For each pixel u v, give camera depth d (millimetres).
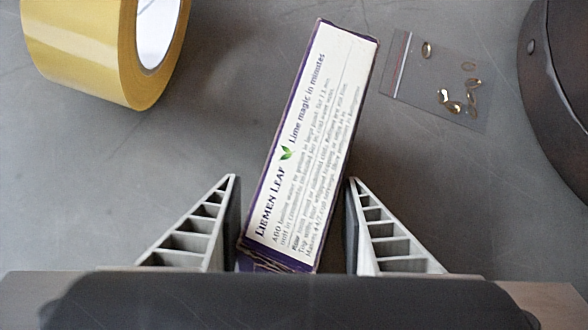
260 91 260
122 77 199
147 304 56
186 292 58
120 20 185
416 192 246
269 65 266
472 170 254
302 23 279
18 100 245
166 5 247
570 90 235
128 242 224
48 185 230
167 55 246
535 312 87
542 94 252
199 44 267
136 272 65
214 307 56
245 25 275
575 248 243
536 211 248
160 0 246
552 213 249
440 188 248
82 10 184
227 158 244
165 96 253
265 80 263
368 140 255
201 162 241
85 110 246
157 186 235
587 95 226
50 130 241
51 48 194
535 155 260
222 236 146
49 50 195
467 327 54
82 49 191
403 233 141
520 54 276
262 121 253
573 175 247
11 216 224
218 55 266
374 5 289
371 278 64
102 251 221
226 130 249
